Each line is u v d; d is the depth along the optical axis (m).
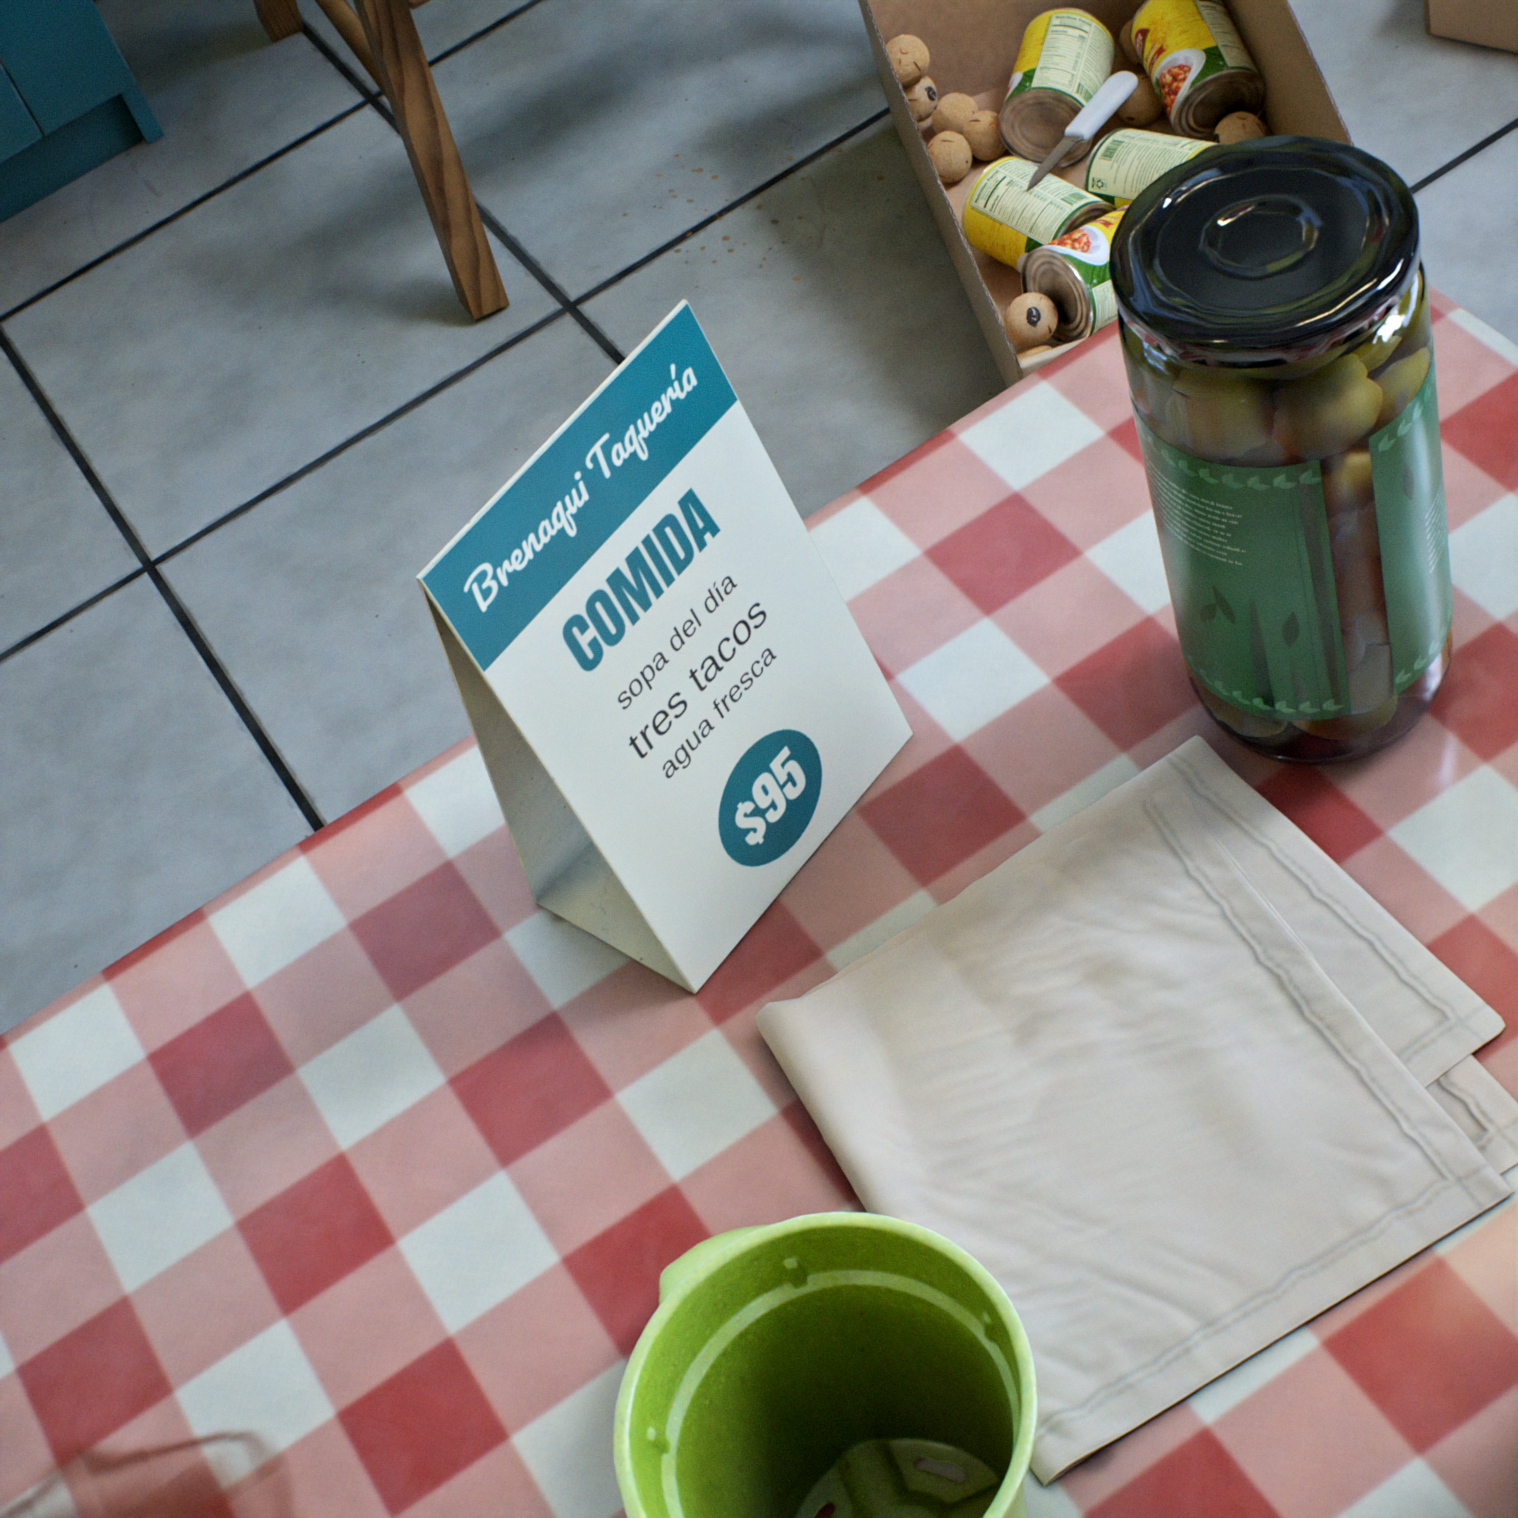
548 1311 0.686
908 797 0.760
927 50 2.079
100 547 2.094
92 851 1.889
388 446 2.077
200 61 2.492
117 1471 0.691
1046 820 0.742
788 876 0.750
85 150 2.411
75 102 2.343
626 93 2.282
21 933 1.858
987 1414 0.603
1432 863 0.699
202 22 2.534
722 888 0.732
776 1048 0.707
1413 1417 0.609
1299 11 2.110
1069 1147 0.671
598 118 2.270
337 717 1.907
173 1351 0.710
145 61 2.518
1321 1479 0.605
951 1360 0.599
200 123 2.428
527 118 2.298
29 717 1.994
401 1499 0.664
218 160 2.383
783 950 0.738
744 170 2.173
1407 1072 0.659
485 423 2.063
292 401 2.143
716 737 0.715
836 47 2.243
